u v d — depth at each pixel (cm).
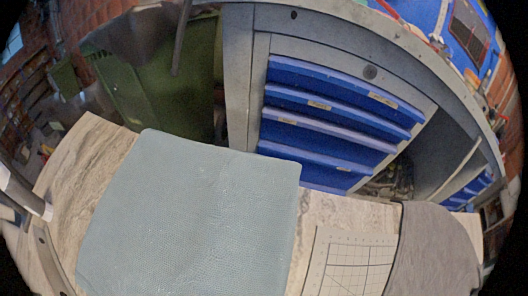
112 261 6.5
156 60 31.5
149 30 22.8
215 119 122.8
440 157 49.1
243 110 38.1
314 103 29.0
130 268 6.5
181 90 48.2
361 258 9.2
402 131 25.6
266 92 30.4
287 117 34.0
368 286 7.1
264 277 8.1
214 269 7.8
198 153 14.7
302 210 12.8
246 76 30.6
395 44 14.7
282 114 34.1
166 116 47.0
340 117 32.0
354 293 6.9
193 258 8.1
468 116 11.9
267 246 9.7
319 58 23.7
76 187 10.3
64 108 55.4
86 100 66.0
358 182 48.0
